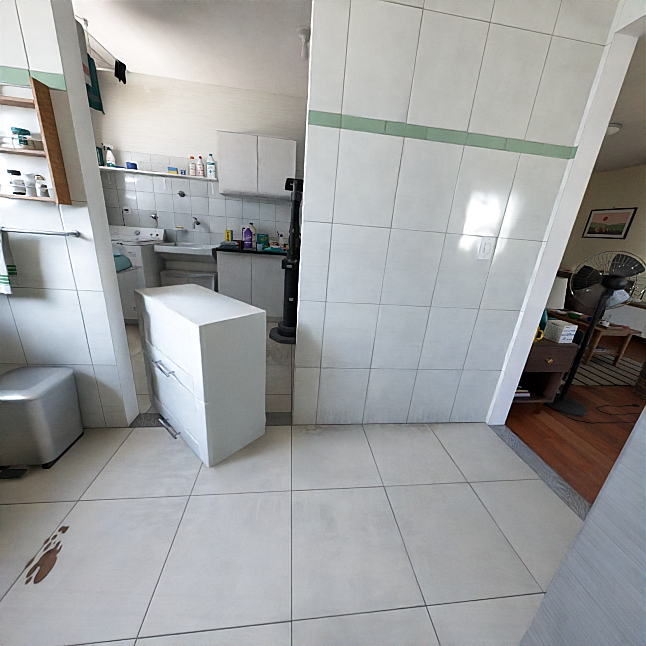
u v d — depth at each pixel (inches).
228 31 83.81
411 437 66.81
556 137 53.11
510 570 41.29
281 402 75.86
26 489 47.13
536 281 61.48
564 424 76.60
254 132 124.80
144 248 111.60
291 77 106.87
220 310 52.55
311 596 36.54
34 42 40.29
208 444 52.11
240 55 95.44
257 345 55.11
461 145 51.61
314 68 45.18
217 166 127.37
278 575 38.42
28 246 48.64
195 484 50.54
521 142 52.66
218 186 130.05
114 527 42.58
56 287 51.35
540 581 40.26
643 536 20.75
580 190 55.91
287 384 84.67
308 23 77.75
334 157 49.76
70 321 53.61
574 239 195.92
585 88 50.91
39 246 48.84
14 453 48.74
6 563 37.28
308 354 61.95
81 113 45.50
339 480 53.77
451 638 33.76
